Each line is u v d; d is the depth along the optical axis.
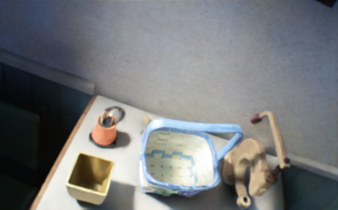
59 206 0.604
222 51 0.697
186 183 0.731
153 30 0.697
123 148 0.755
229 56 0.702
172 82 0.795
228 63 0.716
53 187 0.629
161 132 0.695
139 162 0.740
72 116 0.977
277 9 0.597
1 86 0.952
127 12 0.678
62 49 0.795
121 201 0.654
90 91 0.859
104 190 0.623
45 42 0.790
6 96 0.985
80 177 0.652
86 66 0.820
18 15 0.744
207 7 0.629
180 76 0.775
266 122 0.822
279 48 0.658
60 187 0.634
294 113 0.778
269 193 0.783
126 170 0.713
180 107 0.853
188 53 0.721
